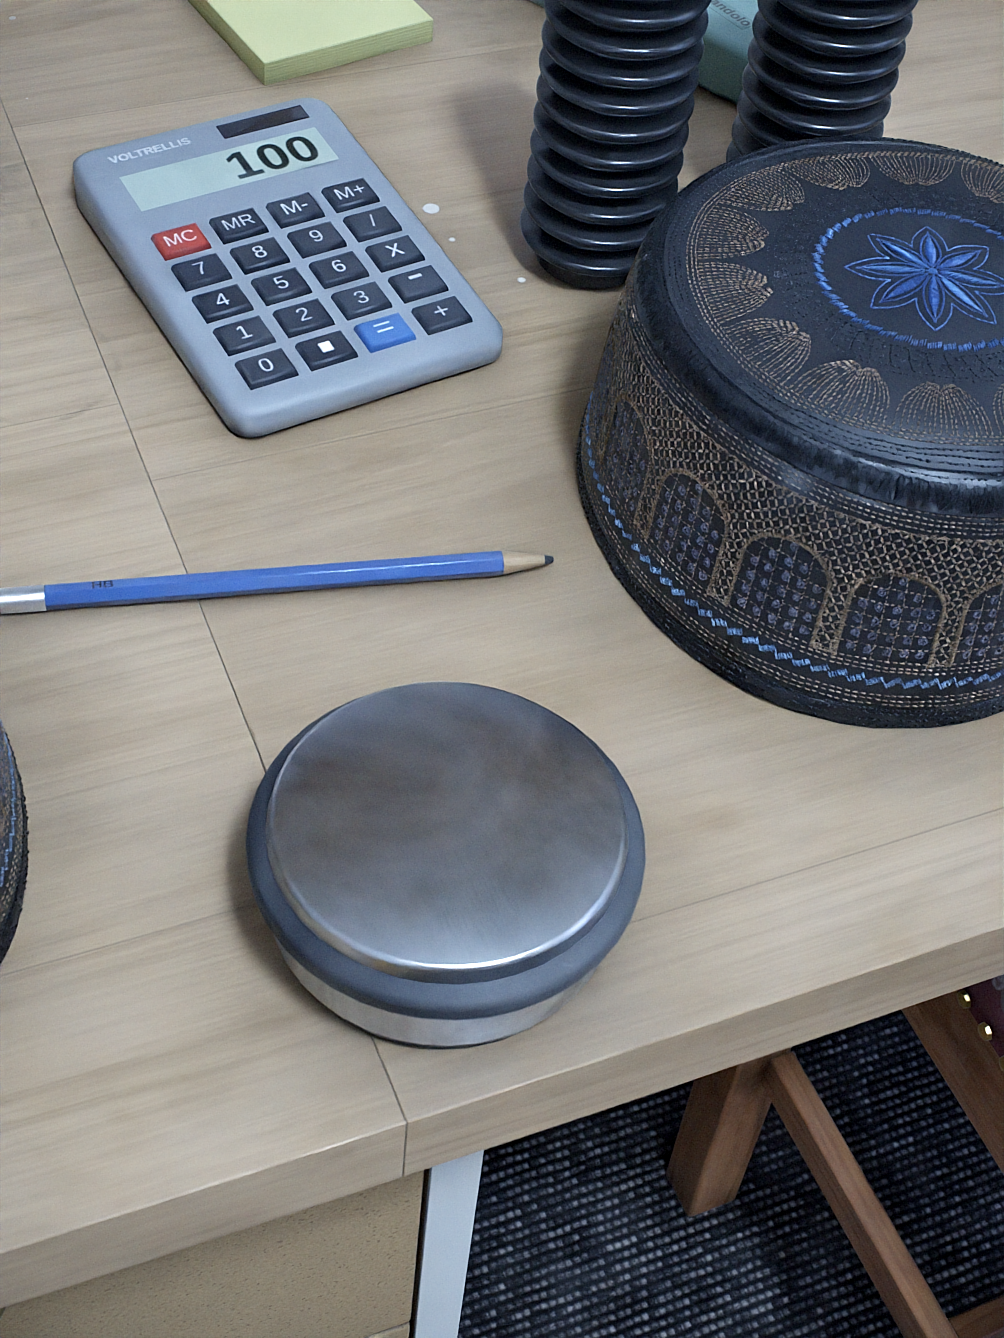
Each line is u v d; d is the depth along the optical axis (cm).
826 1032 53.8
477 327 65.7
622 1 60.8
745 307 55.7
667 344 55.0
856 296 56.0
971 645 55.6
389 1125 47.8
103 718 55.2
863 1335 123.5
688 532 56.5
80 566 58.9
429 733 50.3
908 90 79.8
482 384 65.7
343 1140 47.4
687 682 57.9
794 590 55.1
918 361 54.4
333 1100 48.1
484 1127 49.8
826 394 53.4
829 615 55.2
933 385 53.8
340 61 77.4
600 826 49.0
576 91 63.2
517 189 73.0
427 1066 48.9
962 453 52.6
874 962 52.0
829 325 55.2
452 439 63.9
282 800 48.8
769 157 61.4
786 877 53.6
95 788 53.6
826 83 66.4
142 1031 48.9
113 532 59.9
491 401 65.2
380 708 50.9
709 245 57.8
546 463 63.5
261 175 69.3
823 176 60.5
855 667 56.0
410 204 71.9
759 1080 115.1
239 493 61.4
